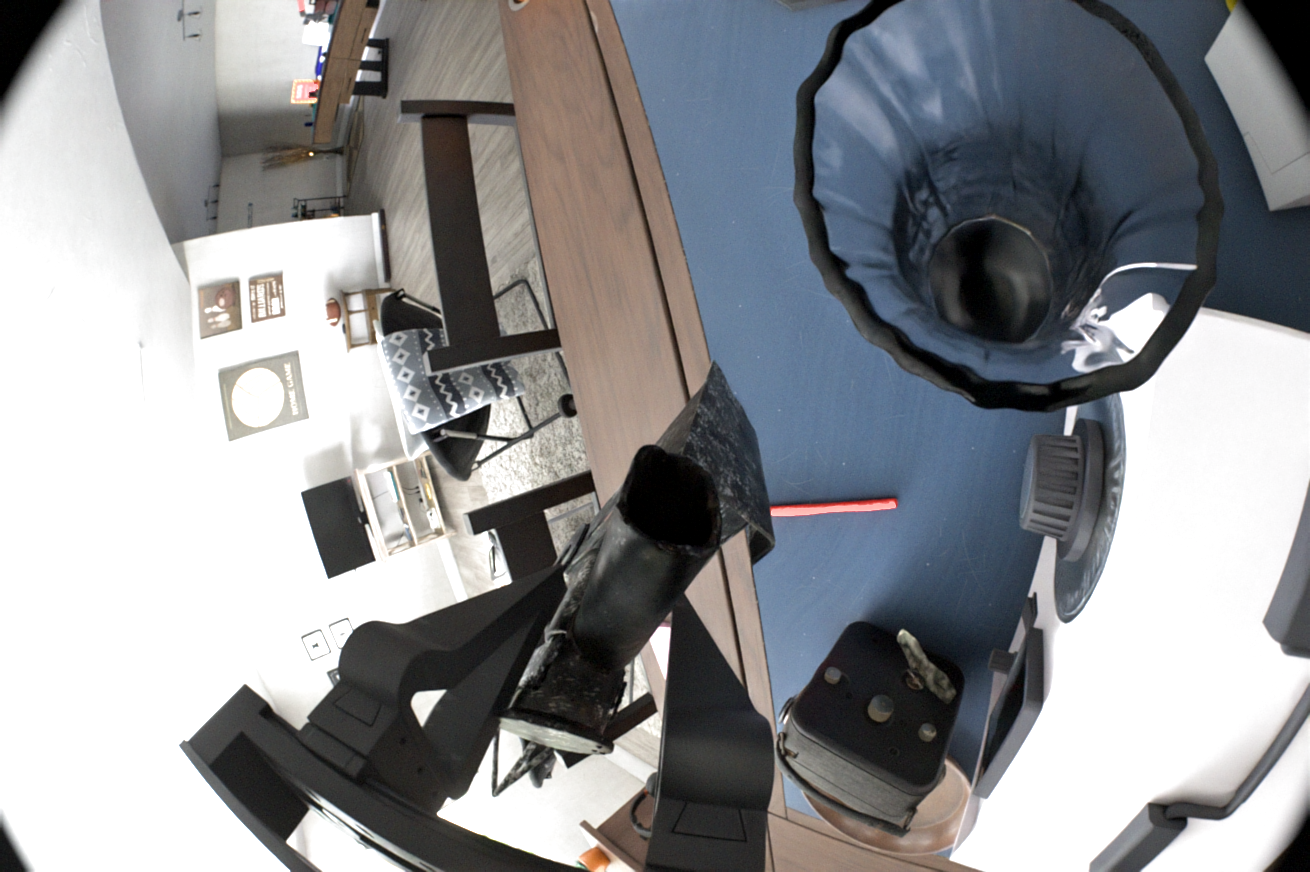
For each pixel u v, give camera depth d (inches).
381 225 132.08
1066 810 2.83
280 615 106.48
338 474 126.87
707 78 9.59
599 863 34.17
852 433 10.12
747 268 10.91
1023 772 3.38
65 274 16.98
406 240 116.49
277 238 106.63
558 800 81.56
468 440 59.39
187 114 67.41
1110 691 2.55
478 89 68.05
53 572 14.01
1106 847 2.19
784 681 13.77
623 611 3.67
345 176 198.16
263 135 150.36
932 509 9.01
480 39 63.44
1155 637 2.16
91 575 21.63
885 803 6.58
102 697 20.03
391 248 131.51
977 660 8.64
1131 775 2.17
